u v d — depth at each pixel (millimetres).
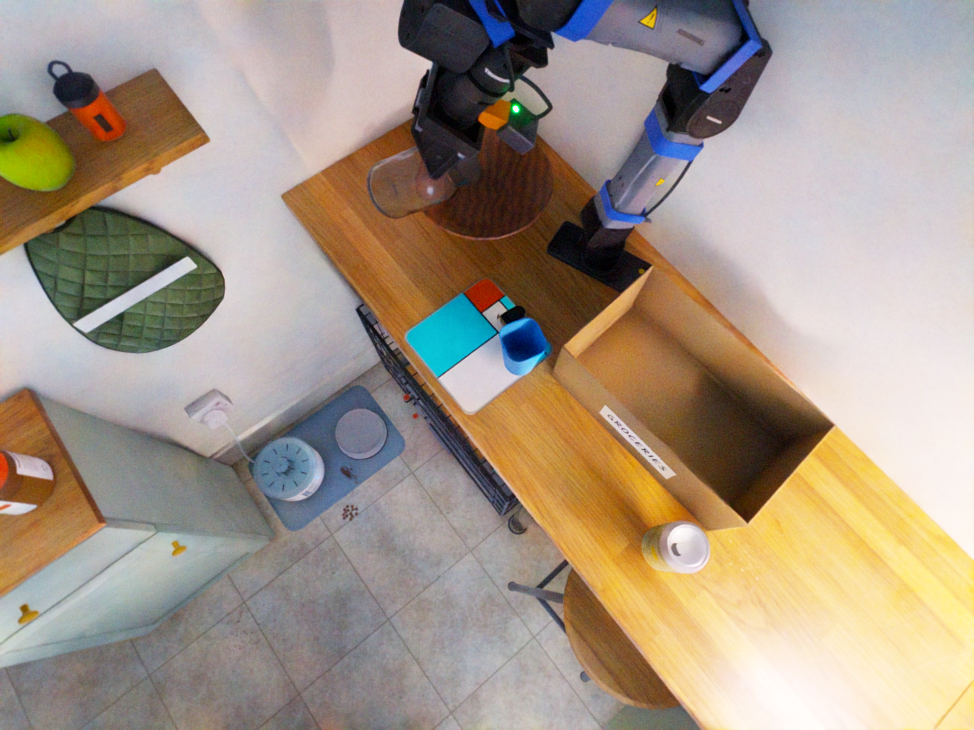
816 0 535
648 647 763
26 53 610
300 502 1698
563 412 878
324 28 818
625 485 840
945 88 494
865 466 857
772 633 772
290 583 1620
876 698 747
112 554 986
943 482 776
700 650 763
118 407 1181
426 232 989
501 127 608
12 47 598
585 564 799
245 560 1640
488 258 973
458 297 942
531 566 1650
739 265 844
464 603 1611
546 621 1599
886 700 747
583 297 950
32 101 648
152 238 860
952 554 814
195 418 1351
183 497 1244
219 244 1011
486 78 534
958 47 469
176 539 1124
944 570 806
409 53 958
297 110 898
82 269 797
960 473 742
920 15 477
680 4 508
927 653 768
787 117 633
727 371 857
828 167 630
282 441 1653
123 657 1545
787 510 832
